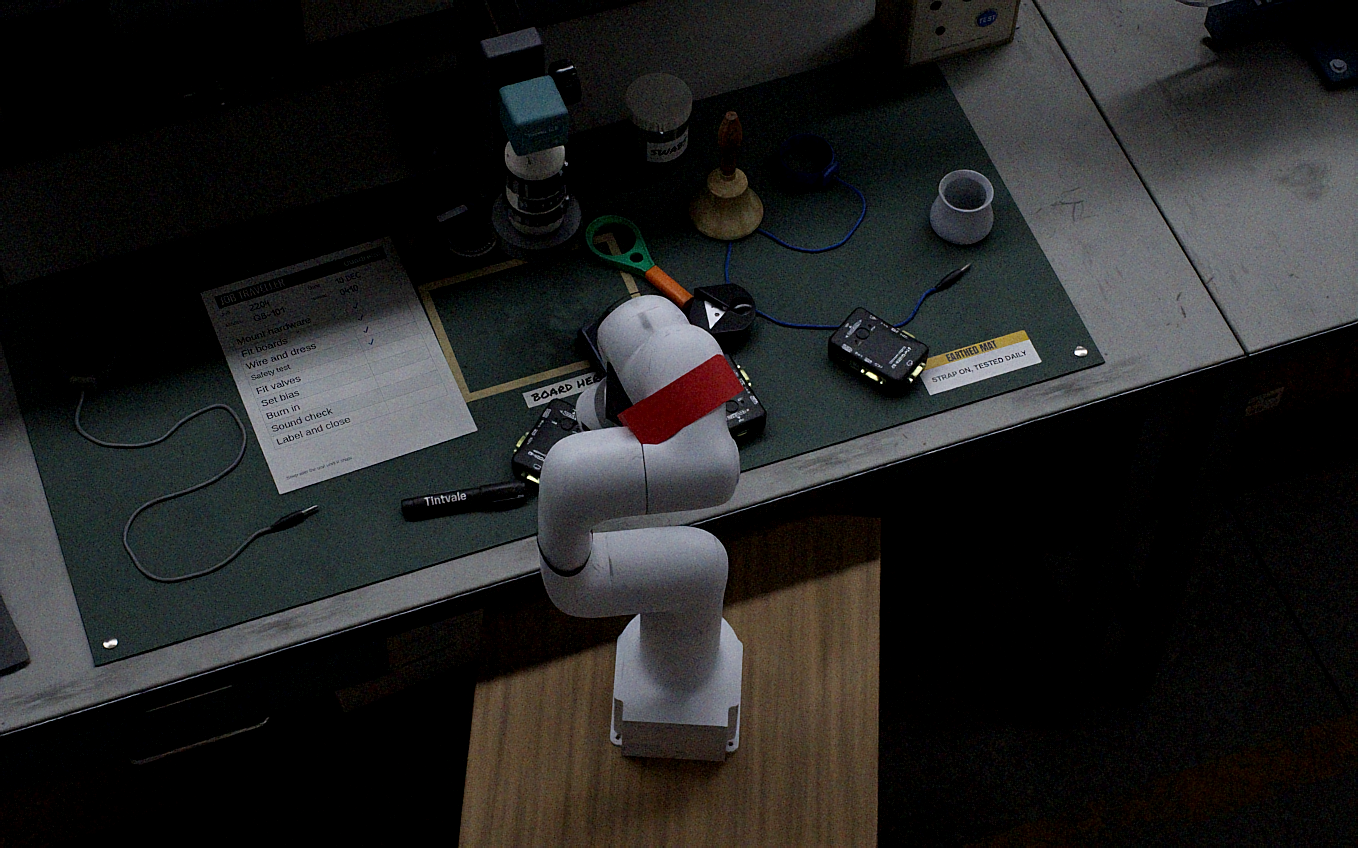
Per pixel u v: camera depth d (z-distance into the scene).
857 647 2.849
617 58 3.174
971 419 2.896
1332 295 2.999
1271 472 3.950
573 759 2.769
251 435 2.861
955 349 2.943
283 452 2.849
